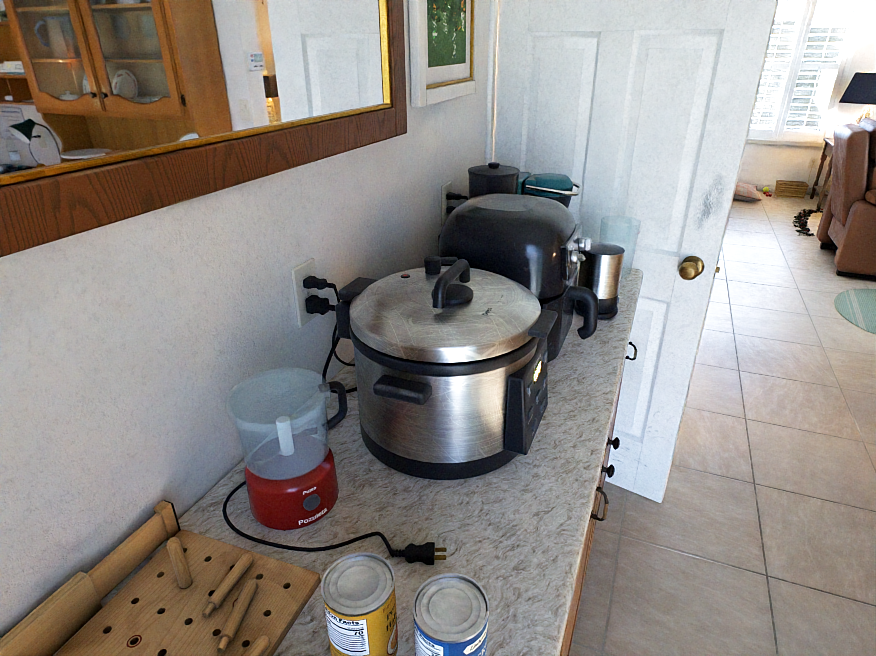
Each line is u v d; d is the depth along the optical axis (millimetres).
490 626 658
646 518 2020
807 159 6249
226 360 861
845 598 1726
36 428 601
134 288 686
